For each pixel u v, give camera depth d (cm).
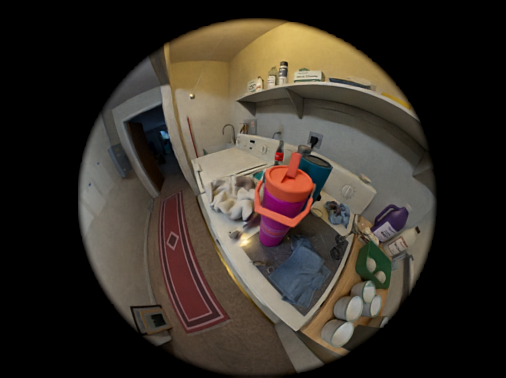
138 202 97.9
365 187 29.6
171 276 66.0
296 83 24.5
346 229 31.1
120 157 46.5
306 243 27.4
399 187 16.3
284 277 20.8
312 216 36.7
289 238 30.1
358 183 32.5
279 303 15.7
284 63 20.8
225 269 88.1
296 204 12.5
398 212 12.1
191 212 143.2
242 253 26.7
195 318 37.3
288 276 20.5
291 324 10.4
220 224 33.8
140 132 89.7
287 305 15.0
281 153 52.4
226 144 155.5
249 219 30.5
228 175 57.4
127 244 43.4
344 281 17.2
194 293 60.0
